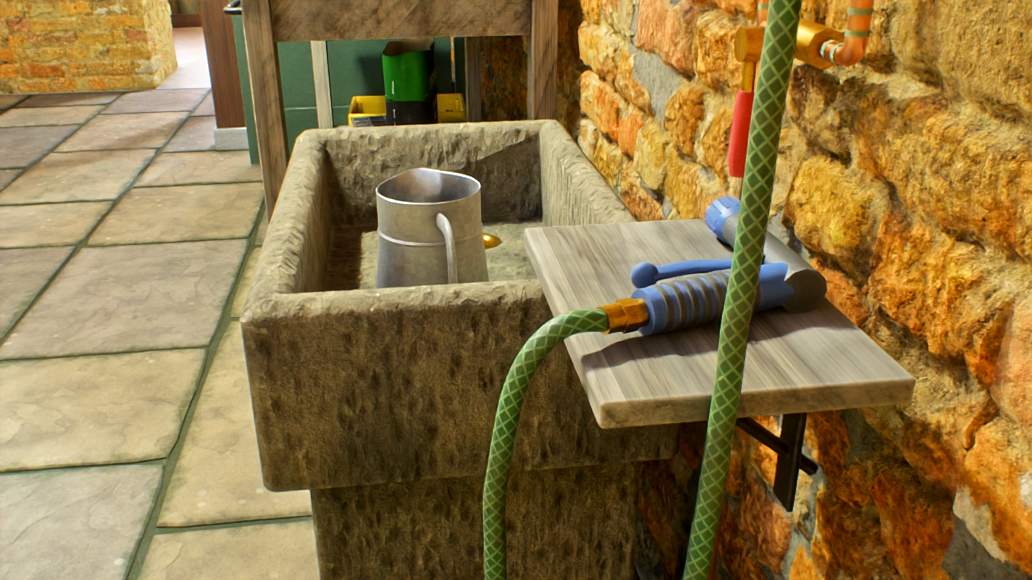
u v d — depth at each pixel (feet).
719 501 1.683
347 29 5.000
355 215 4.878
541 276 2.248
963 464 1.833
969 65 1.709
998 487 1.718
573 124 5.398
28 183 10.637
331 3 4.934
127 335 6.967
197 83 16.082
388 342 2.818
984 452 1.748
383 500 3.214
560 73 5.845
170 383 6.273
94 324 7.147
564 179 4.222
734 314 1.538
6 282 7.937
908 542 2.026
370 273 4.296
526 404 2.977
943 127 1.805
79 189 10.401
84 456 5.471
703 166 3.252
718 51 2.980
